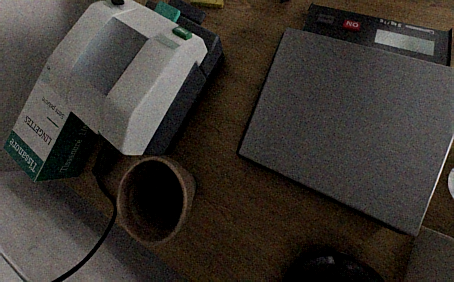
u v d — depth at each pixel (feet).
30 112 0.986
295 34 0.774
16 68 1.113
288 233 0.837
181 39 0.659
